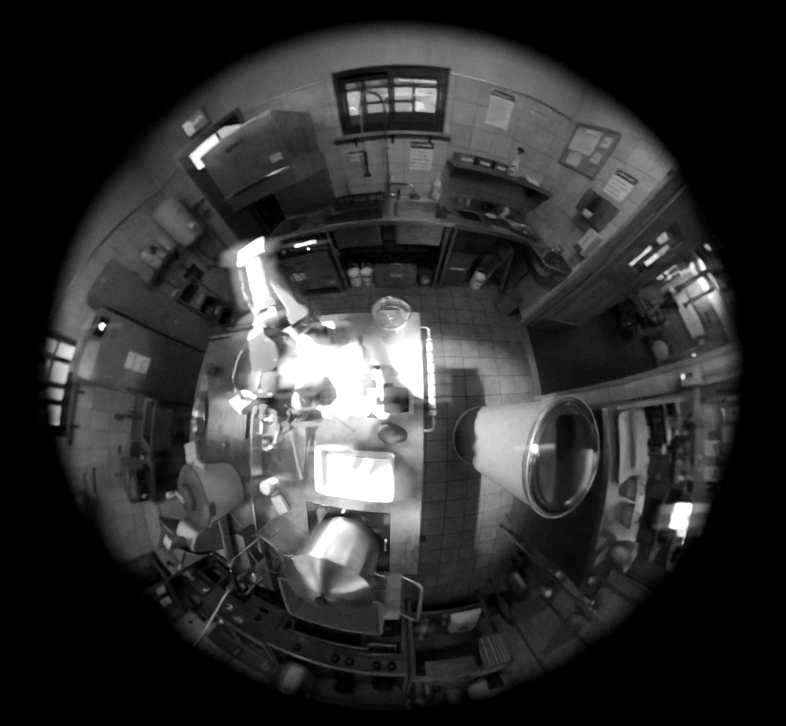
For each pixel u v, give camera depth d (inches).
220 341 26.65
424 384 26.78
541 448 16.70
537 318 55.89
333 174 34.58
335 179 36.67
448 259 52.46
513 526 31.84
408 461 19.35
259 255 10.17
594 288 29.66
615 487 10.03
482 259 68.83
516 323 63.12
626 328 57.92
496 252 56.34
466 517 40.18
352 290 70.35
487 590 25.19
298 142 15.14
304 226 49.50
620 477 10.20
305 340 25.33
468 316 64.30
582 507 14.06
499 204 41.51
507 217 40.72
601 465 14.00
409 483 18.37
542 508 13.93
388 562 13.91
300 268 52.39
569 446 16.13
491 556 32.56
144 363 17.72
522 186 30.97
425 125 18.91
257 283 9.89
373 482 18.42
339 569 7.94
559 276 33.31
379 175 36.87
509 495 41.33
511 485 19.27
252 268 9.85
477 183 35.79
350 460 19.41
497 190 36.22
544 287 43.80
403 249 72.80
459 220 37.77
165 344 25.62
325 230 39.29
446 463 47.33
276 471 18.65
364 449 19.98
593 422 16.88
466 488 43.96
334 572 7.65
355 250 72.83
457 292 68.56
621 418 13.96
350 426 20.98
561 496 13.59
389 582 13.54
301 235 38.85
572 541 11.82
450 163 30.50
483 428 33.34
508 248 49.22
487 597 23.26
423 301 67.02
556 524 18.09
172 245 23.11
